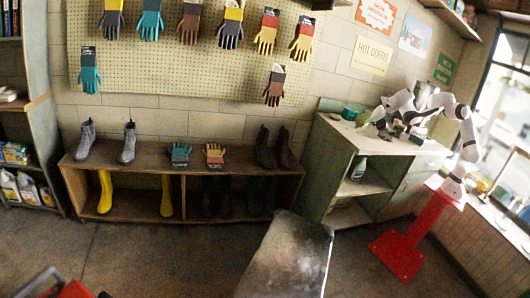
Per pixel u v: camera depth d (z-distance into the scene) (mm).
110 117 1262
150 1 943
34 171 1236
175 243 1349
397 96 1077
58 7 830
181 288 1071
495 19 1307
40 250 908
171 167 1229
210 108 1431
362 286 1256
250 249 1447
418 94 1634
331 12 1296
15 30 647
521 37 1122
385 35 1470
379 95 1745
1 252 739
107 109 1231
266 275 949
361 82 1631
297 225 1294
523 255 806
